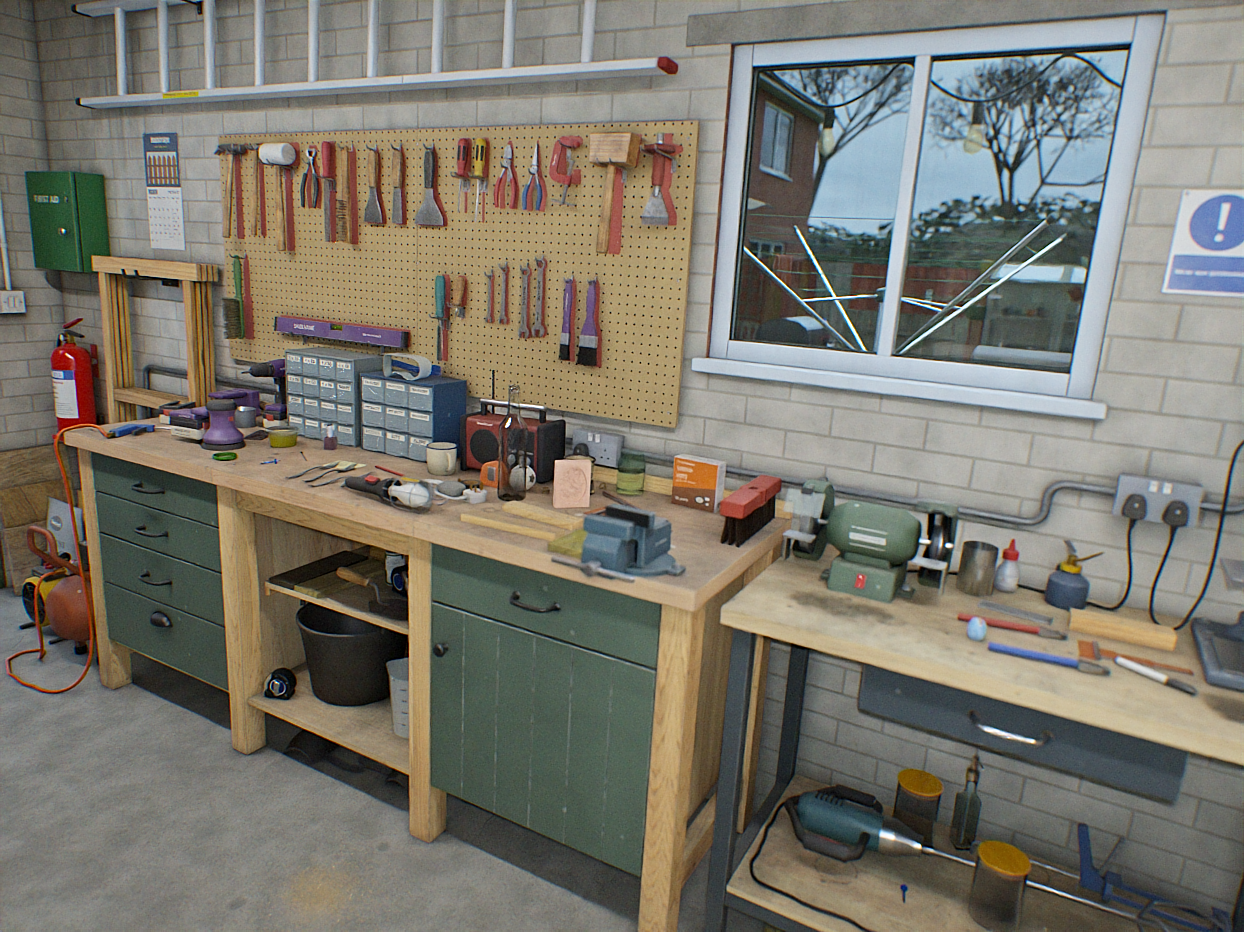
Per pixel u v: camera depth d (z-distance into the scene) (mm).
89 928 1874
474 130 2399
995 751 2022
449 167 2465
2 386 3475
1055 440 1836
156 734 2616
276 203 2768
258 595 2473
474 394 2574
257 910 1951
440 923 1944
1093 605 1806
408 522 1983
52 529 3494
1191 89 1611
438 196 2504
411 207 2562
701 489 2169
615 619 1781
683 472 2190
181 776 2419
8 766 2420
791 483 2131
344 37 2601
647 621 1742
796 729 2207
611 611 1782
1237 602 1726
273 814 2281
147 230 3249
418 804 2194
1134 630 1630
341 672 2437
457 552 1967
